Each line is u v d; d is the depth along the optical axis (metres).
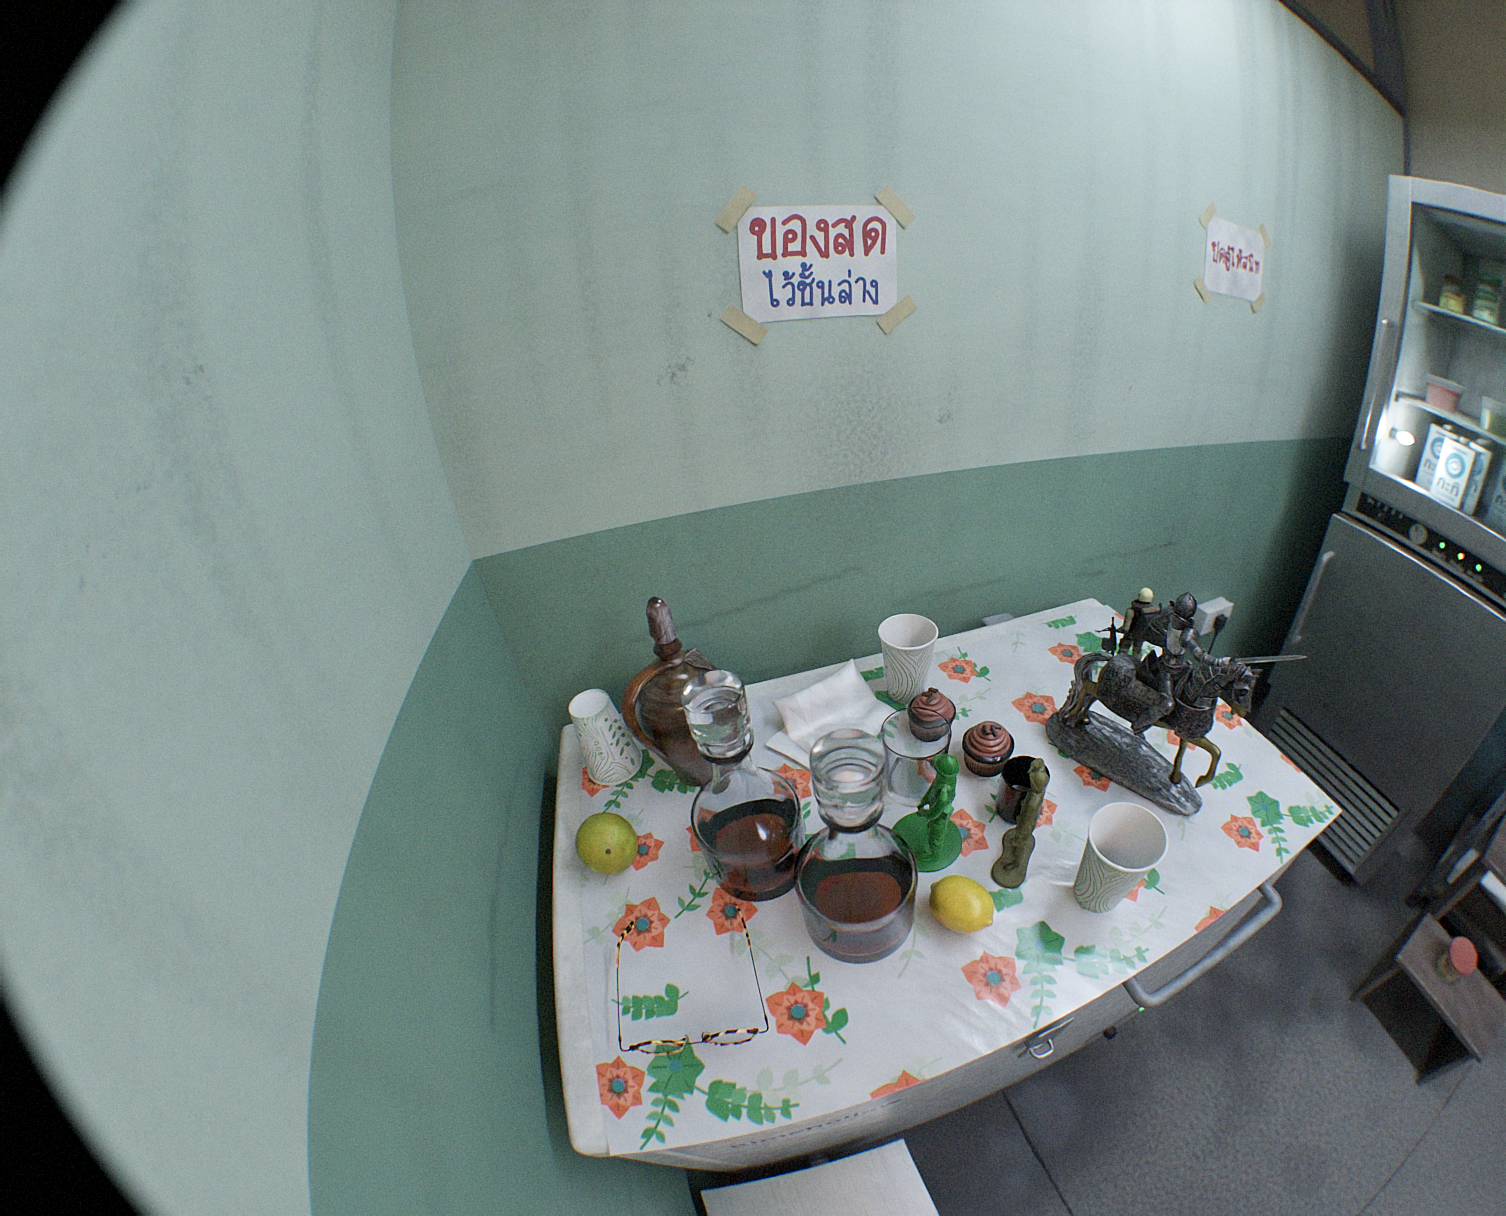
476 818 0.497
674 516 0.741
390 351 0.439
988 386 0.807
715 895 0.524
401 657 0.424
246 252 0.181
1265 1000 0.940
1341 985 0.899
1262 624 1.543
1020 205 0.670
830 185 0.585
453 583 0.580
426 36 0.293
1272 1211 0.472
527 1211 0.221
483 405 0.570
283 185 0.199
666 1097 0.338
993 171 0.632
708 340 0.640
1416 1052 0.640
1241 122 0.671
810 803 0.632
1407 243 0.663
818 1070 0.371
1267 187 0.761
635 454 0.679
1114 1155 0.713
